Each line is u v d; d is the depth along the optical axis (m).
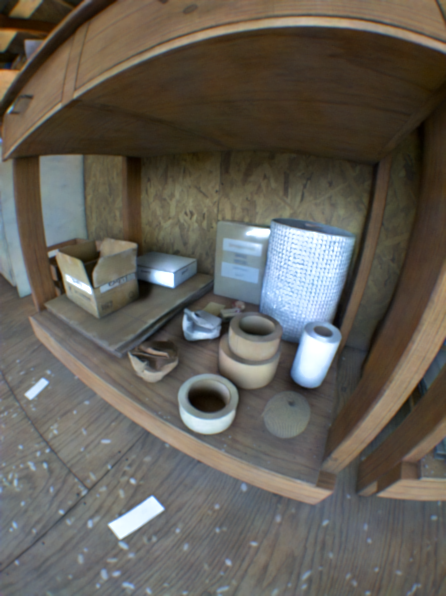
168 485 0.369
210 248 0.969
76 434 0.435
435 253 0.149
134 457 0.418
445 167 0.122
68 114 0.238
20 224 0.498
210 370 0.498
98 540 0.220
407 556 0.139
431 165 0.152
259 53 0.128
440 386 0.234
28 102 0.238
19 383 0.521
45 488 0.280
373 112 0.194
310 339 0.419
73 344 0.521
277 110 0.278
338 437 0.282
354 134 0.306
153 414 0.378
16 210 0.479
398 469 0.240
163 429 0.389
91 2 0.084
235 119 0.349
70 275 0.577
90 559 0.175
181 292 0.752
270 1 0.071
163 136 0.493
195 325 0.604
